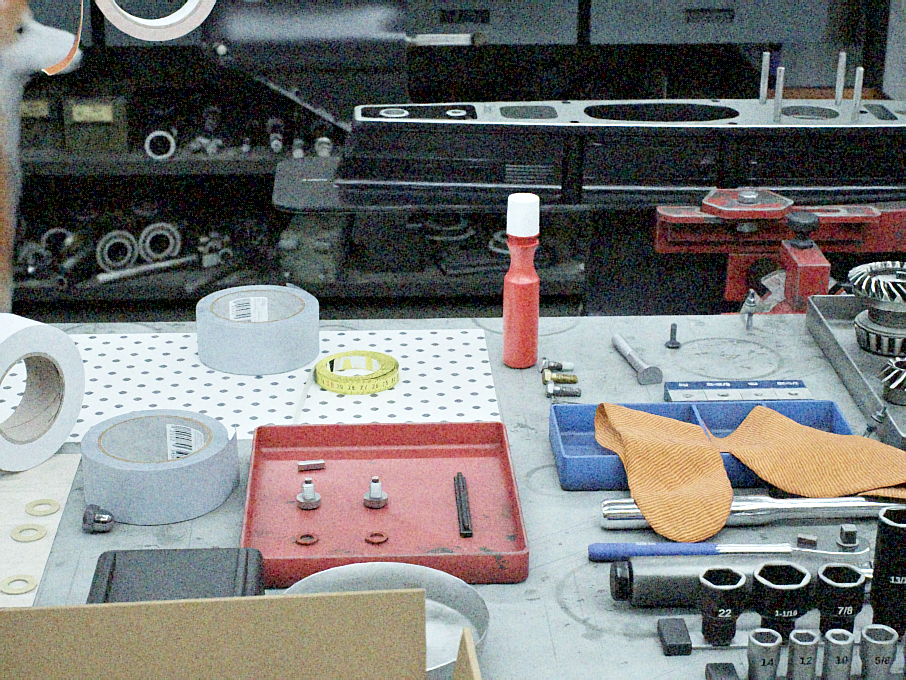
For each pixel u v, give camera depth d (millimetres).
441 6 3902
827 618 1147
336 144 4122
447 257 4224
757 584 1137
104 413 1486
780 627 1144
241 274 4175
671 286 1988
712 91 4513
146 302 4279
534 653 1144
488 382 1553
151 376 1560
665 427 1386
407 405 1506
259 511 1319
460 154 1922
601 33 3944
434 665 1115
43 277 4127
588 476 1354
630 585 1185
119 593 1122
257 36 3521
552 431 1416
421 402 1512
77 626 903
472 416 1486
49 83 4290
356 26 3531
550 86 4194
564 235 4416
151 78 4632
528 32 3934
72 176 4717
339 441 1416
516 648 1150
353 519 1308
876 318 1610
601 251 1979
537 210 1535
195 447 1373
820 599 1144
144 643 909
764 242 1918
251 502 1314
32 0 3847
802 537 1257
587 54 4673
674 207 1881
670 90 4506
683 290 1990
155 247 4352
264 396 1521
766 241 1918
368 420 1477
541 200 1897
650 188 1932
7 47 3427
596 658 1139
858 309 1687
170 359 1596
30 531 1291
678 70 4488
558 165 1924
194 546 1274
